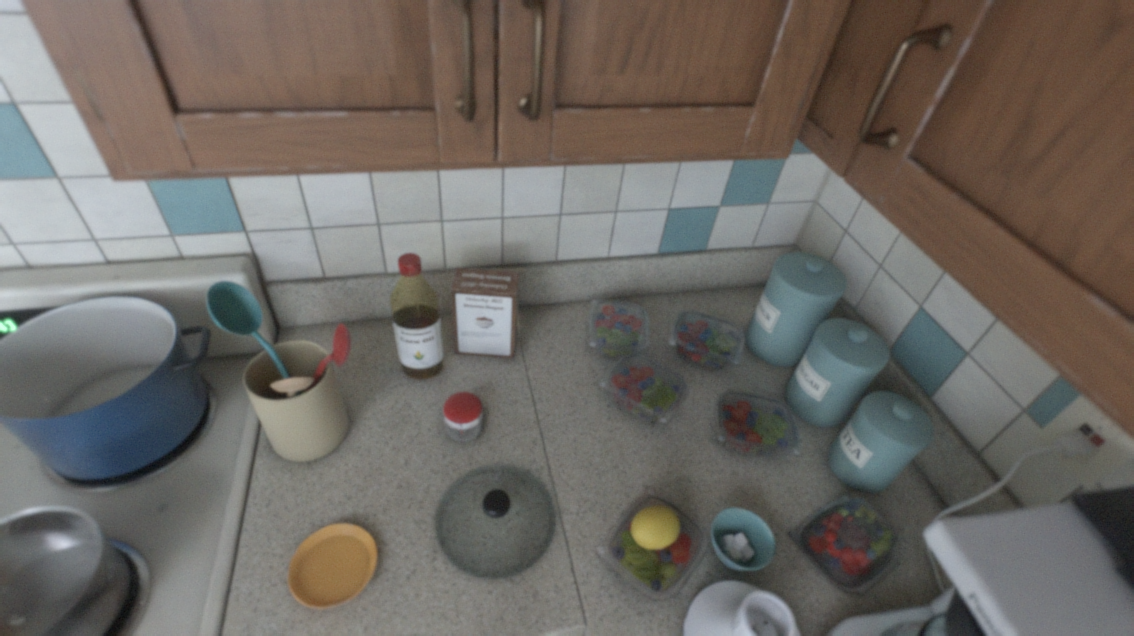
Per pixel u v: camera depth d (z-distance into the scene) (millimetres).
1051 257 439
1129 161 379
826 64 679
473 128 558
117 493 815
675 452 929
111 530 776
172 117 491
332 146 540
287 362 859
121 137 493
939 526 522
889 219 603
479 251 1056
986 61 469
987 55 469
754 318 1096
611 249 1124
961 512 873
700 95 596
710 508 860
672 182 1045
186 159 518
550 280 1125
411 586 742
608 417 970
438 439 909
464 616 721
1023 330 456
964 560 499
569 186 1002
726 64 572
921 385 942
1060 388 730
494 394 986
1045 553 509
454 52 506
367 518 804
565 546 798
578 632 734
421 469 868
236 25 457
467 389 989
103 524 781
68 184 813
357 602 722
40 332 830
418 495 836
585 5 507
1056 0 412
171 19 447
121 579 689
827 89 681
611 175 1005
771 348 1072
